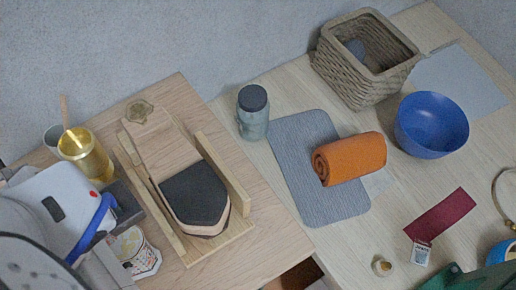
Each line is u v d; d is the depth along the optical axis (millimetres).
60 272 155
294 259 467
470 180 612
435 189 608
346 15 585
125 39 441
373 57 667
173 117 505
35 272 137
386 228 591
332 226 593
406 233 588
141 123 406
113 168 473
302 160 619
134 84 522
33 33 362
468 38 697
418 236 587
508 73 674
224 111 651
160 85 538
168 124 414
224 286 460
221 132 515
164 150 418
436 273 564
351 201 599
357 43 612
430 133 625
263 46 605
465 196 604
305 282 1335
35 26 356
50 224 204
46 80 428
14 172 442
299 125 636
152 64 506
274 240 474
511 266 406
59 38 386
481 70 674
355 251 583
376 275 572
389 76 559
